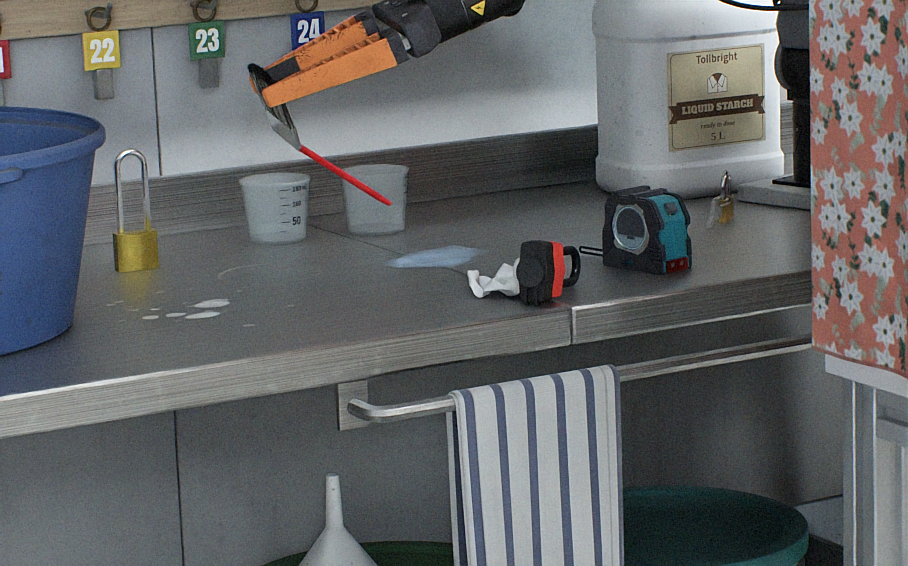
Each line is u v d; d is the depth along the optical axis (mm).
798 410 3237
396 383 2955
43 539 2776
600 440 2280
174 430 2832
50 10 2674
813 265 2223
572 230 2660
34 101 2696
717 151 2809
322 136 2862
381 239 2650
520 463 2245
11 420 2072
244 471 2879
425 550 2720
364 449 2948
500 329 2278
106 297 2419
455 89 2933
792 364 3221
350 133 2878
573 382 2261
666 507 2845
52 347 2225
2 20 2652
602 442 2282
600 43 2828
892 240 2128
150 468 2824
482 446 2223
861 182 2150
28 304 2200
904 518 2244
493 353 2279
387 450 2963
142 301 2396
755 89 2815
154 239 2541
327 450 2925
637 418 3122
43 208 2184
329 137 2866
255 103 2817
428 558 2699
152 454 2822
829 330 2212
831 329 2210
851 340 2187
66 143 2187
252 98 2814
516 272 2313
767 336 3196
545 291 2310
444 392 2987
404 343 2234
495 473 2232
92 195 2665
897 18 2084
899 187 2109
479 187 2884
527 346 2295
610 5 2800
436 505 3005
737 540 2721
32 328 2213
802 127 2749
